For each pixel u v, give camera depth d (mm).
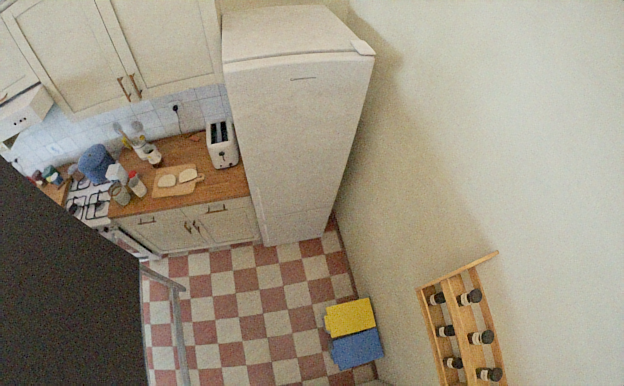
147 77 953
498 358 463
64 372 495
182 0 709
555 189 326
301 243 2178
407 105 861
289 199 1472
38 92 747
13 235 473
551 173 333
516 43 335
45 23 564
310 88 820
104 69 847
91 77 854
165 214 1476
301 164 1196
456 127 627
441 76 631
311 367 1637
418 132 832
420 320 950
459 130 617
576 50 198
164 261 2107
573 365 216
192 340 1753
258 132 964
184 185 1423
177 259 2118
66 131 1353
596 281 212
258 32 839
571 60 217
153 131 1594
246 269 2069
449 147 679
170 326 1806
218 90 1439
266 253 2139
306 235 2050
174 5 717
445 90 633
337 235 2195
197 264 2094
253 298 1940
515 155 430
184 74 993
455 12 476
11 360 322
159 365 1626
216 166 1465
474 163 581
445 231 759
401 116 922
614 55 121
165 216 1497
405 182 992
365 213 1503
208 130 1411
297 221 1768
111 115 1378
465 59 512
